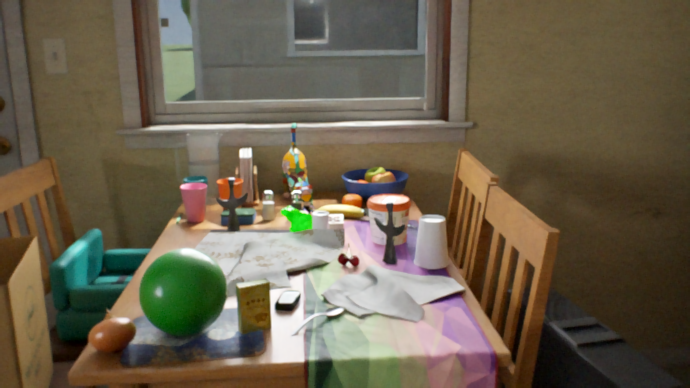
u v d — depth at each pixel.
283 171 2.168
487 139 2.314
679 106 2.335
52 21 2.118
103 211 2.279
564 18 2.232
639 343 2.554
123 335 1.147
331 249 1.695
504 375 1.432
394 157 2.306
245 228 1.883
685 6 2.251
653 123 2.344
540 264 1.290
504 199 1.538
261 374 1.131
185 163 2.259
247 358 1.148
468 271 1.893
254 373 1.130
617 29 2.254
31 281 1.497
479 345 1.185
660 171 2.389
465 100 2.264
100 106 2.193
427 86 2.323
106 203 2.273
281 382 1.199
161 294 1.153
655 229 2.443
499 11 2.211
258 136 2.246
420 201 2.352
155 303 1.157
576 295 2.485
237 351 1.170
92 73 2.166
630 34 2.261
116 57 2.159
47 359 1.612
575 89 2.294
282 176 2.189
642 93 2.314
